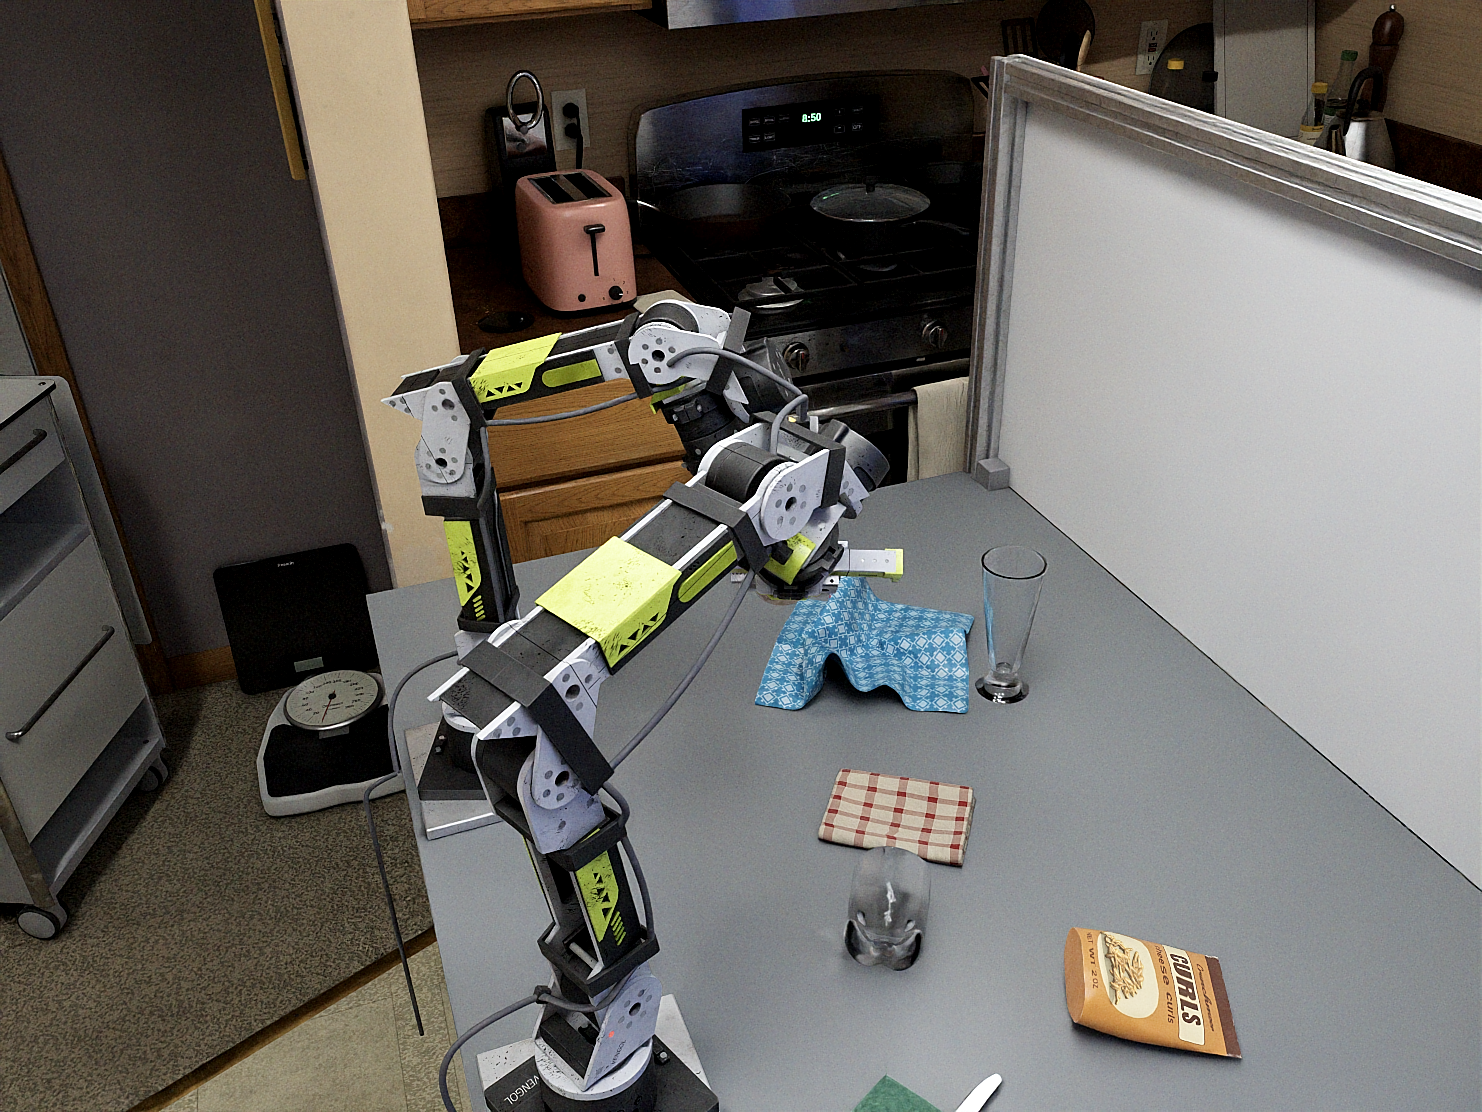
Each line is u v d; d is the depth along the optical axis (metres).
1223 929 1.230
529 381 1.165
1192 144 1.392
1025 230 1.802
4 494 2.054
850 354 2.236
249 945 2.216
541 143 2.391
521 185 2.252
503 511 2.213
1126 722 1.498
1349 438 1.304
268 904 2.297
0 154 2.238
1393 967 1.185
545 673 0.808
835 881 1.299
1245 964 1.193
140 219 2.375
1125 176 1.563
